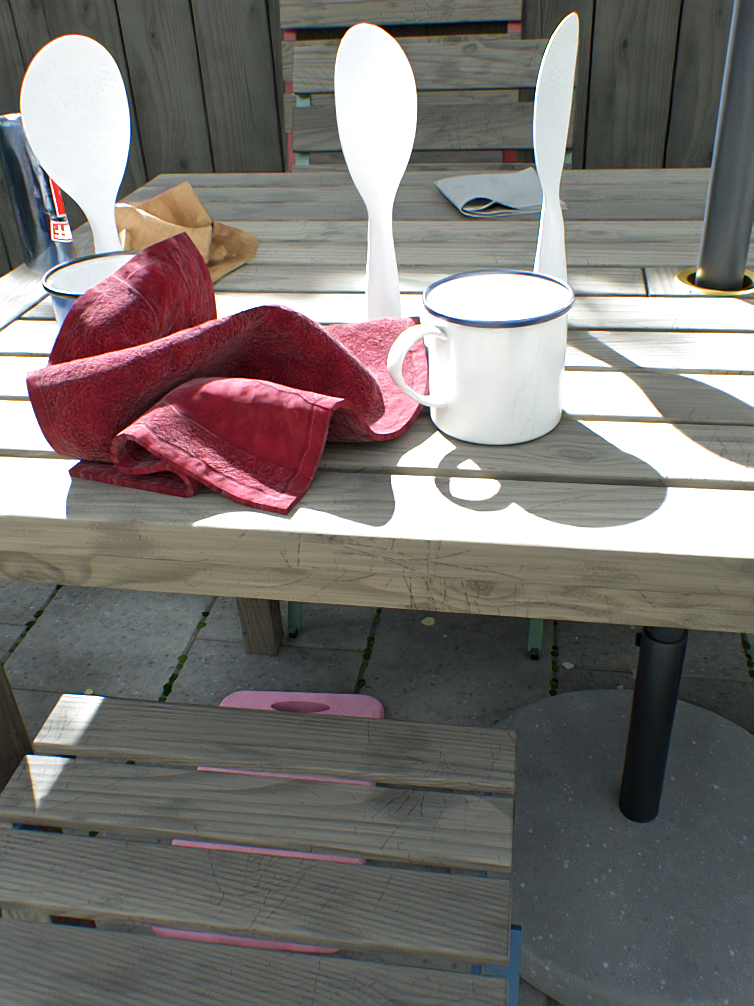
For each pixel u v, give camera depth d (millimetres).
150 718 734
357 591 575
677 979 955
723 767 1175
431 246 883
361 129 612
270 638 1481
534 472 520
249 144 1787
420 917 577
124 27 1710
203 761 699
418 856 617
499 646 1495
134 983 550
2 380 662
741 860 1058
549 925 1010
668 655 957
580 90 1638
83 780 684
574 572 462
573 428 560
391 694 1414
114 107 676
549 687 1410
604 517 476
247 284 815
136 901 596
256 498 499
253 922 580
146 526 494
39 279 853
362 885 598
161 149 1821
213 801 662
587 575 462
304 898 592
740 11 652
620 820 1104
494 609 565
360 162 623
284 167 1812
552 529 469
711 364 627
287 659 1493
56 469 547
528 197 994
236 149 1796
